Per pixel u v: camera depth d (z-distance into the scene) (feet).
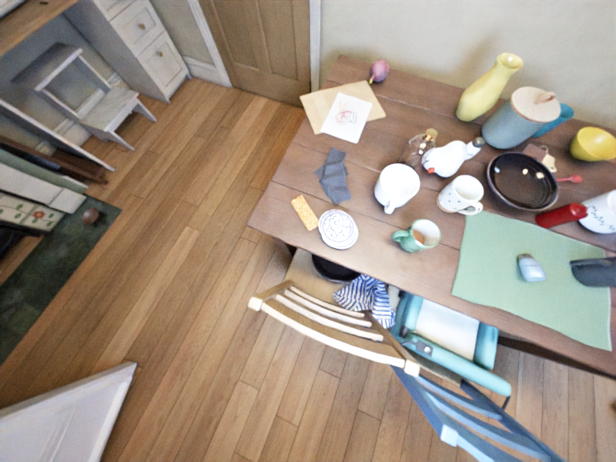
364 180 2.243
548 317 1.783
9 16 3.250
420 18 3.230
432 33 3.333
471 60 3.446
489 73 2.077
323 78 4.745
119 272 4.313
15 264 4.362
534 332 1.753
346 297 2.672
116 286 4.219
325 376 3.713
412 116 2.547
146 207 4.808
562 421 3.508
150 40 4.828
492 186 2.039
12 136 4.347
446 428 1.153
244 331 3.952
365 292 2.700
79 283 4.239
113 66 5.317
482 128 2.411
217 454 3.355
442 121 2.522
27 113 4.421
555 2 2.621
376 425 3.486
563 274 1.907
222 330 3.955
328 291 2.795
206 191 4.951
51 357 3.799
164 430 3.453
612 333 1.752
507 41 3.090
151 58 5.002
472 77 3.649
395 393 3.632
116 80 5.571
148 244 4.514
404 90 2.694
